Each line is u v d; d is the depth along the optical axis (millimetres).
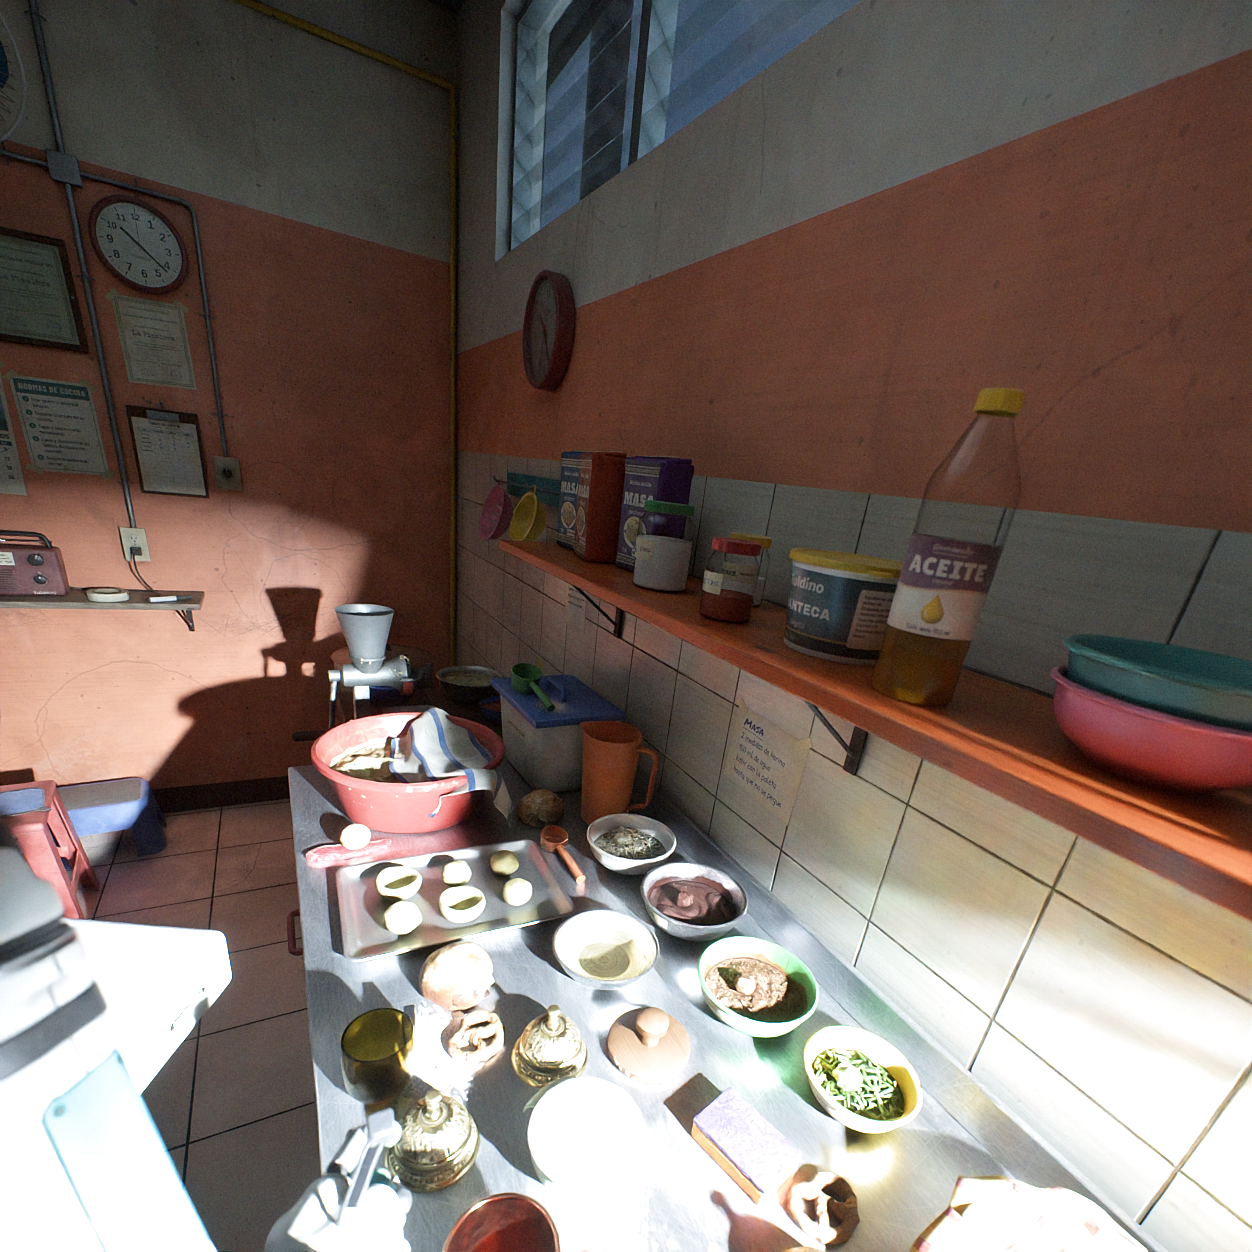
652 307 1270
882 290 808
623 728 1365
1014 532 694
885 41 772
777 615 940
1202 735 409
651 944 976
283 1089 1613
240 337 2180
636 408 1361
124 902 2159
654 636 1386
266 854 2499
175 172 1953
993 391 499
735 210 1032
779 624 875
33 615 2214
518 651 2201
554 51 2265
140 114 1873
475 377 2329
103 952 670
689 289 1159
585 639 1704
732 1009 887
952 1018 821
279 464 2377
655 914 1019
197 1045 1697
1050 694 677
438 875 1127
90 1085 287
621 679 1543
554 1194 653
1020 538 689
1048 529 663
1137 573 598
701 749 1268
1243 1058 564
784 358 968
